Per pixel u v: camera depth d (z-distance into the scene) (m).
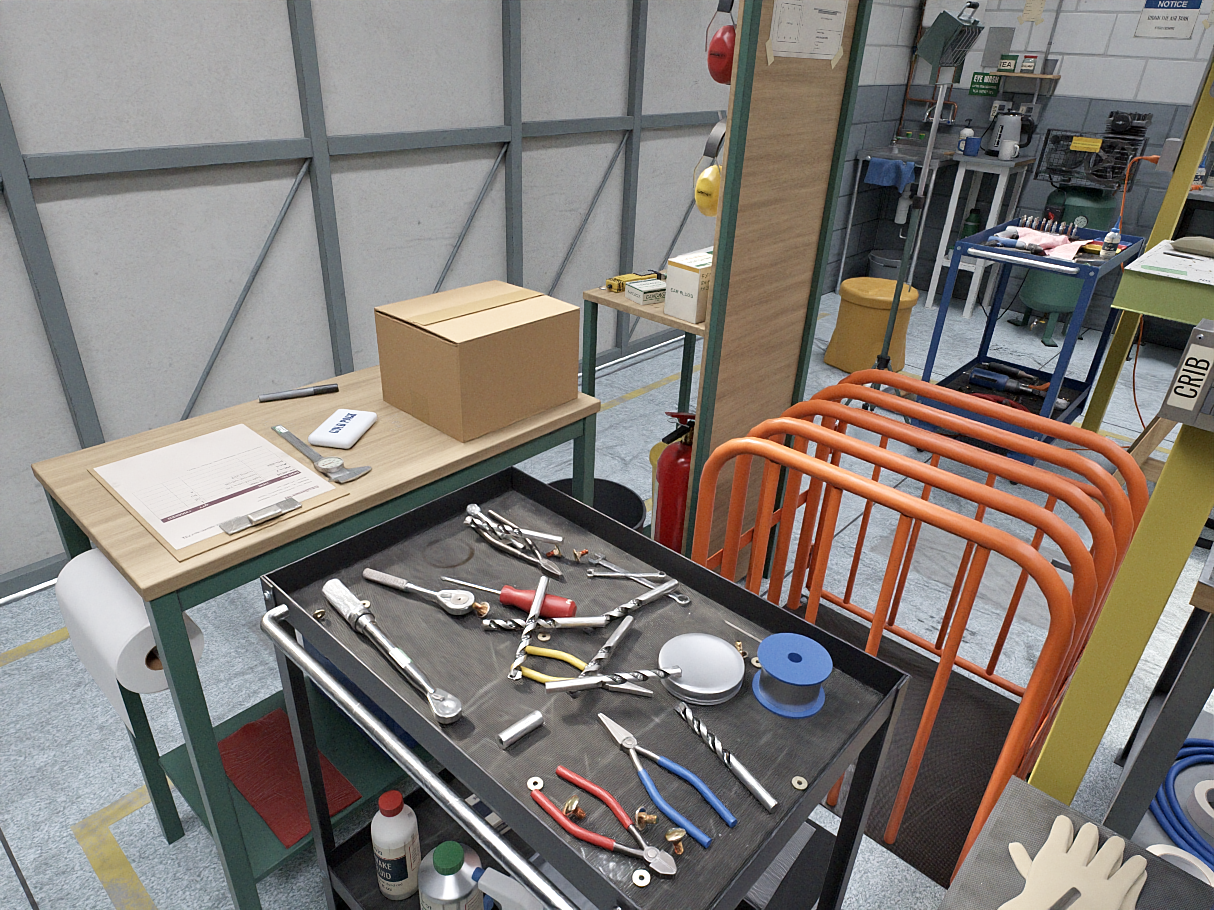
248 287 2.270
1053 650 1.201
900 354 3.781
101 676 1.087
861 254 5.183
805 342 1.980
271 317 2.382
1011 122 4.325
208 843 1.512
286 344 2.448
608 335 3.706
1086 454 3.144
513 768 0.774
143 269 2.075
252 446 1.199
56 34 1.775
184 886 1.435
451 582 1.007
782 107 1.564
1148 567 0.986
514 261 2.973
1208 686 1.095
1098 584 1.371
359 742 1.471
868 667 0.887
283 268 2.356
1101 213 4.001
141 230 2.039
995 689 1.965
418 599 0.995
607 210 3.404
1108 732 1.855
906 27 4.567
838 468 1.370
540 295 1.381
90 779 1.626
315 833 1.177
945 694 1.934
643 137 3.412
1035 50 4.325
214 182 2.130
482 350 1.206
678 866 0.690
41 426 2.026
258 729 1.482
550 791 0.752
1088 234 3.004
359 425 1.244
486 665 0.897
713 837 0.716
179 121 2.017
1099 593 1.379
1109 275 4.436
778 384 1.975
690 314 1.684
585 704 0.852
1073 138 3.905
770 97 1.522
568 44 2.935
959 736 1.818
